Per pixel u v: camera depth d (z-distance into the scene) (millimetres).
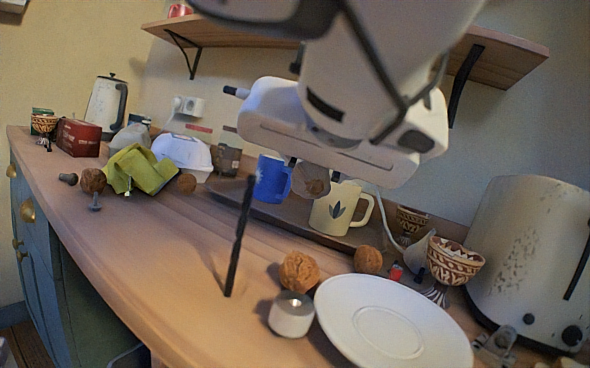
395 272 282
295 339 166
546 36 376
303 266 217
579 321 151
